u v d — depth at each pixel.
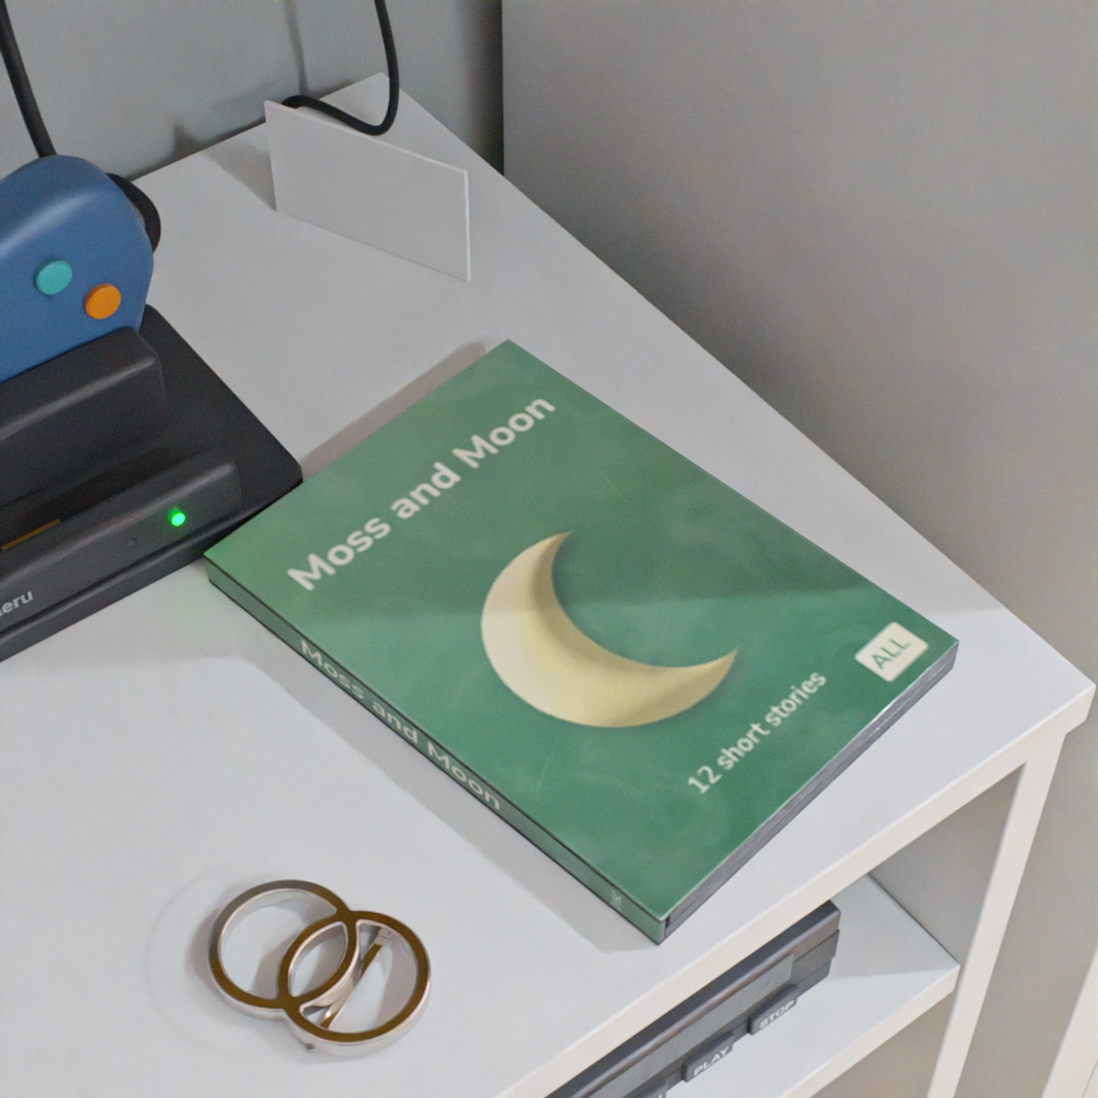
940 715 0.647
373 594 0.659
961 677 0.657
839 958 0.765
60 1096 0.564
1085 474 0.709
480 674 0.639
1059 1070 0.918
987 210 0.688
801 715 0.629
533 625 0.651
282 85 0.856
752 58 0.752
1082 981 0.858
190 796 0.626
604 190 0.876
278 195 0.791
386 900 0.603
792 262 0.790
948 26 0.662
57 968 0.589
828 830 0.620
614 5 0.808
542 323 0.759
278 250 0.784
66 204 0.651
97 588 0.663
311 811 0.623
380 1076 0.568
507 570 0.665
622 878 0.592
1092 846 0.808
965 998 0.785
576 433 0.704
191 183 0.809
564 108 0.872
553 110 0.880
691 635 0.649
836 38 0.709
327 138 0.757
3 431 0.661
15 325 0.666
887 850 0.630
